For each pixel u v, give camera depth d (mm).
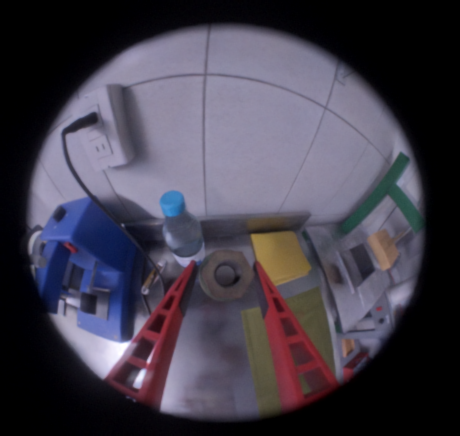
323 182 258
